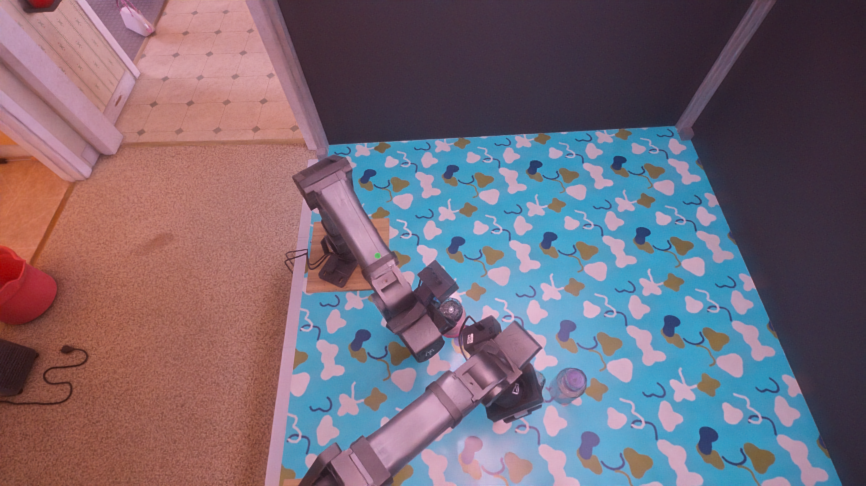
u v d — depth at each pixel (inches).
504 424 36.58
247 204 89.05
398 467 20.49
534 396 28.16
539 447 35.61
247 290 79.47
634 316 40.71
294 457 36.02
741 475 34.04
